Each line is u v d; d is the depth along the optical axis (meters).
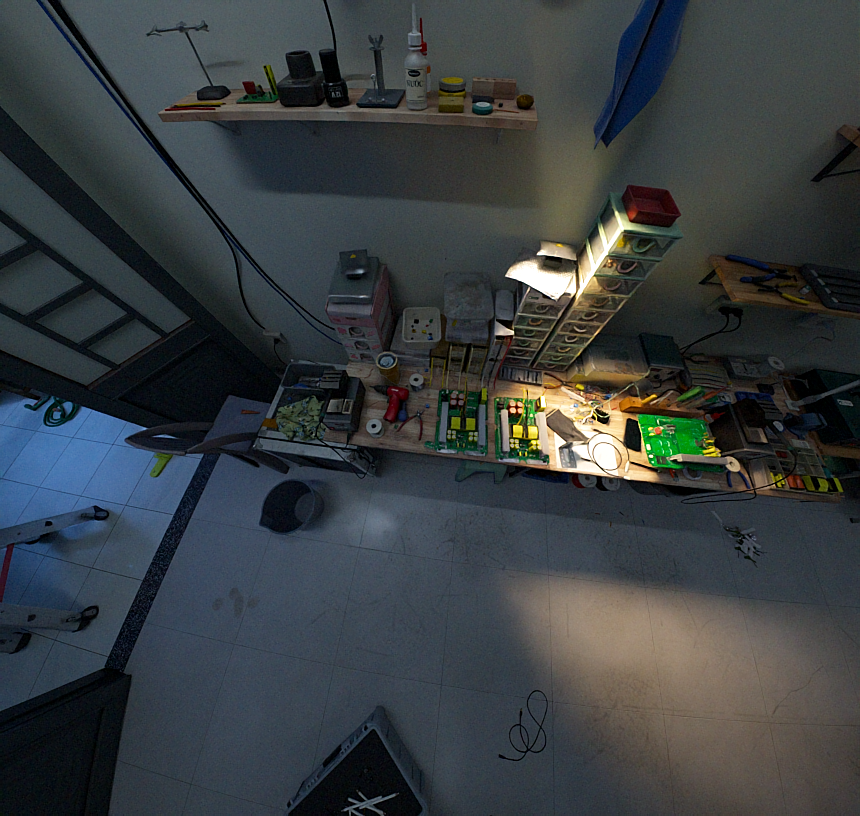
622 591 1.411
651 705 1.197
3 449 1.753
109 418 1.867
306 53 0.482
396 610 1.377
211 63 0.548
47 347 0.821
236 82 0.576
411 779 1.001
